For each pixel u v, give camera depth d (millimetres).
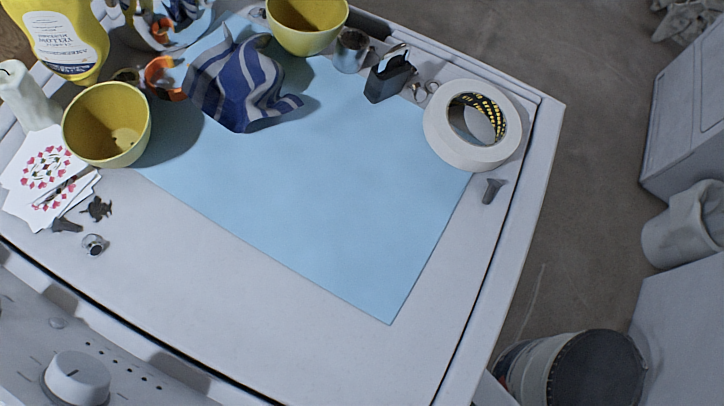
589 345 1039
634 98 1888
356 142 555
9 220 487
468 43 1920
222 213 509
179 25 552
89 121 508
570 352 1029
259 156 540
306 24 615
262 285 482
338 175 536
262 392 437
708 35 1489
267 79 530
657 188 1614
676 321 1177
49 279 465
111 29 608
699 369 947
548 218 1608
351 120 567
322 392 439
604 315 1461
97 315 454
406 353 460
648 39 2076
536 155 568
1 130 535
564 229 1594
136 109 515
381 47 620
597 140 1769
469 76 611
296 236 504
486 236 519
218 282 480
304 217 513
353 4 1962
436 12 1981
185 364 442
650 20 2148
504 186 547
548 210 1622
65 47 465
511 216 533
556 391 987
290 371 447
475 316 481
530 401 1075
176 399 399
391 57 505
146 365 433
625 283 1515
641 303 1434
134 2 505
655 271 1540
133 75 526
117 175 521
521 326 1439
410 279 492
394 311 476
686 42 1922
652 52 2037
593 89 1882
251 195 520
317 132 557
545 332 1432
